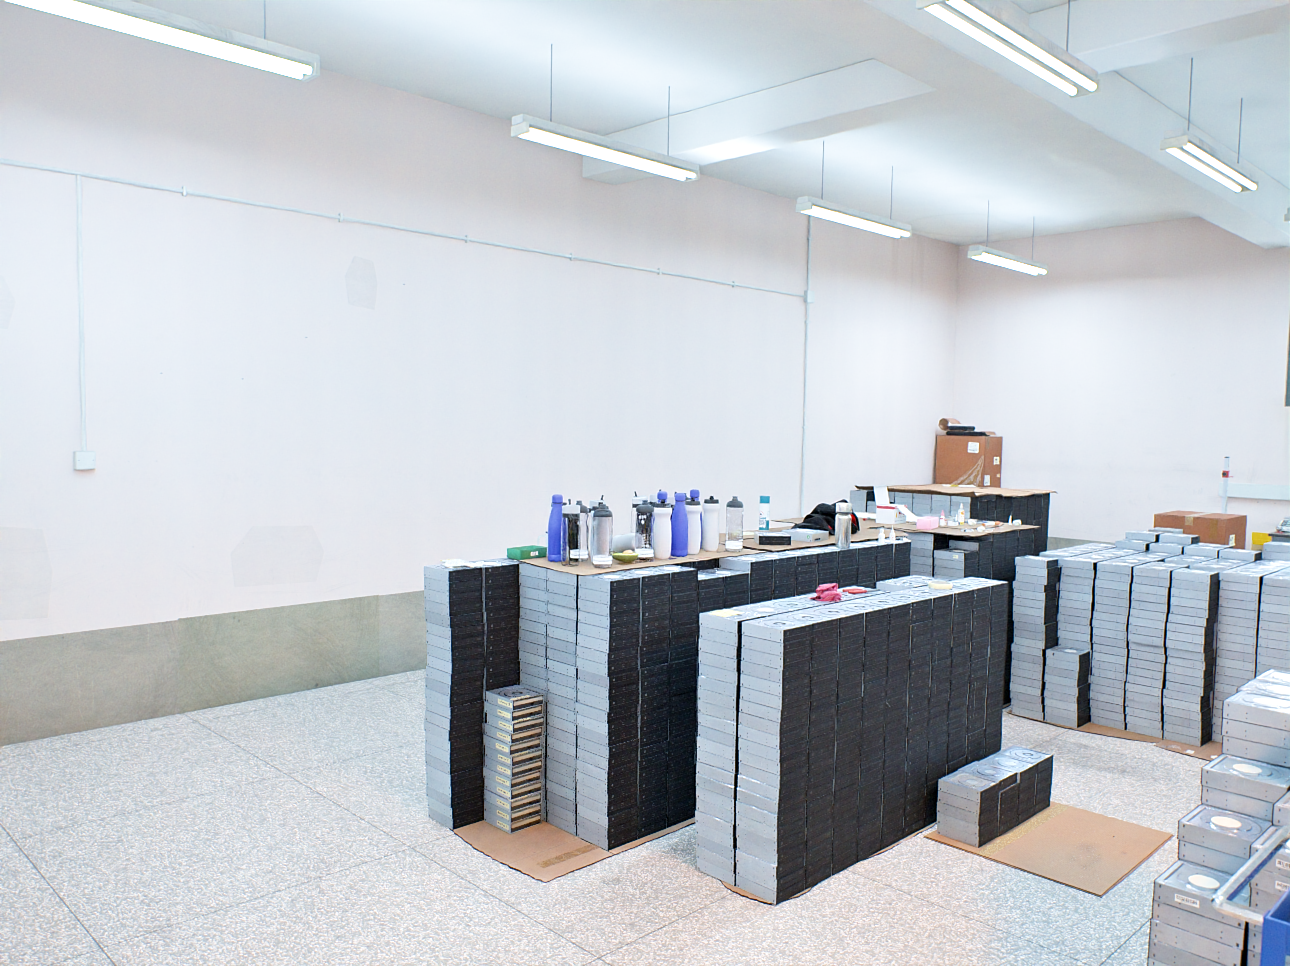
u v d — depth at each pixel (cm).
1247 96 558.7
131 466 486.0
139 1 457.3
